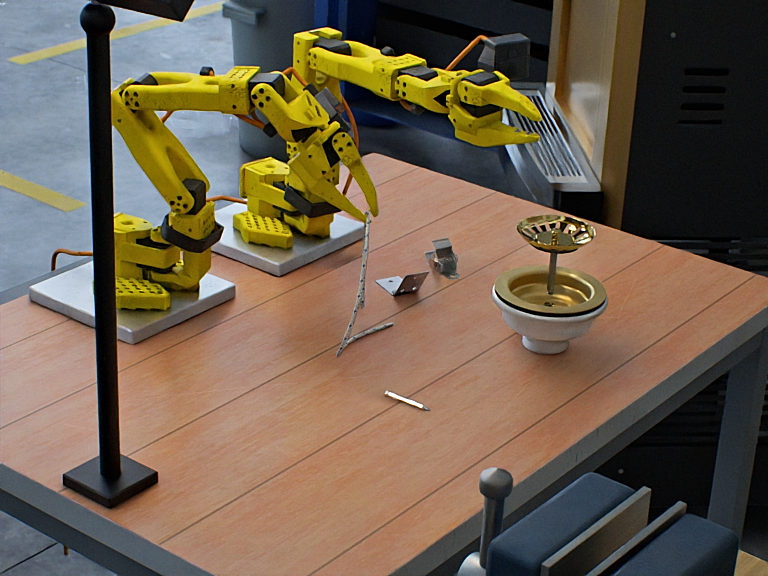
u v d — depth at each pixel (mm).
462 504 1478
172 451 1536
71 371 1665
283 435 1571
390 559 1396
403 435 1581
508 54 1705
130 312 1753
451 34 4500
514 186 2862
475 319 1812
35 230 4140
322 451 1548
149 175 1707
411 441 1572
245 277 1881
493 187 4535
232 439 1561
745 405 1965
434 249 1975
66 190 4381
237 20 4439
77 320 1764
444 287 1881
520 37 1716
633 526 1139
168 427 1575
